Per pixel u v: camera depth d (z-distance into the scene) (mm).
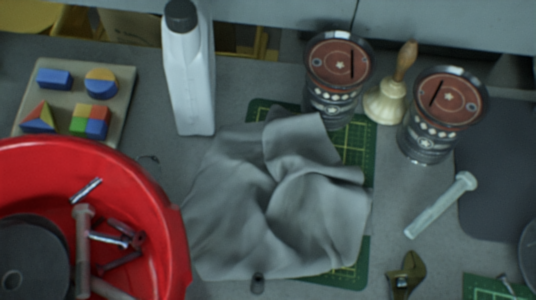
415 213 776
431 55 1128
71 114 837
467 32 808
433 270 733
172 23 617
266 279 707
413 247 749
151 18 1216
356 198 763
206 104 754
